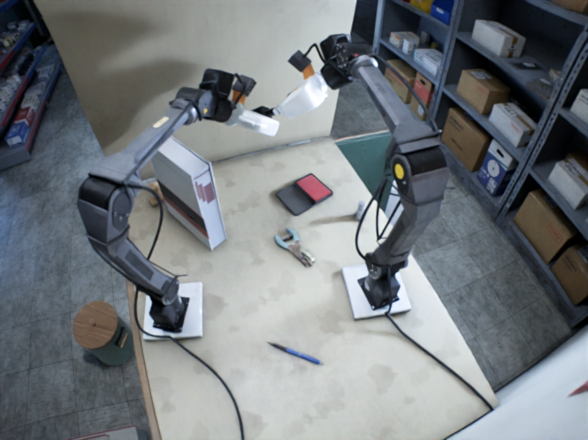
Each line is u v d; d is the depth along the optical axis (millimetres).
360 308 863
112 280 1976
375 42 3849
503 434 337
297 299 895
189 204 889
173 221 1049
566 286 1811
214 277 930
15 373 1538
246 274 939
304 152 1258
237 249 989
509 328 1804
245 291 906
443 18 2172
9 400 1447
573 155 1771
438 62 2517
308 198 1105
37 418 1405
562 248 1851
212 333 829
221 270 944
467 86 2246
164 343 805
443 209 2383
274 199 1111
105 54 723
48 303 1839
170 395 724
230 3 746
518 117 1984
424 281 930
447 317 860
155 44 764
